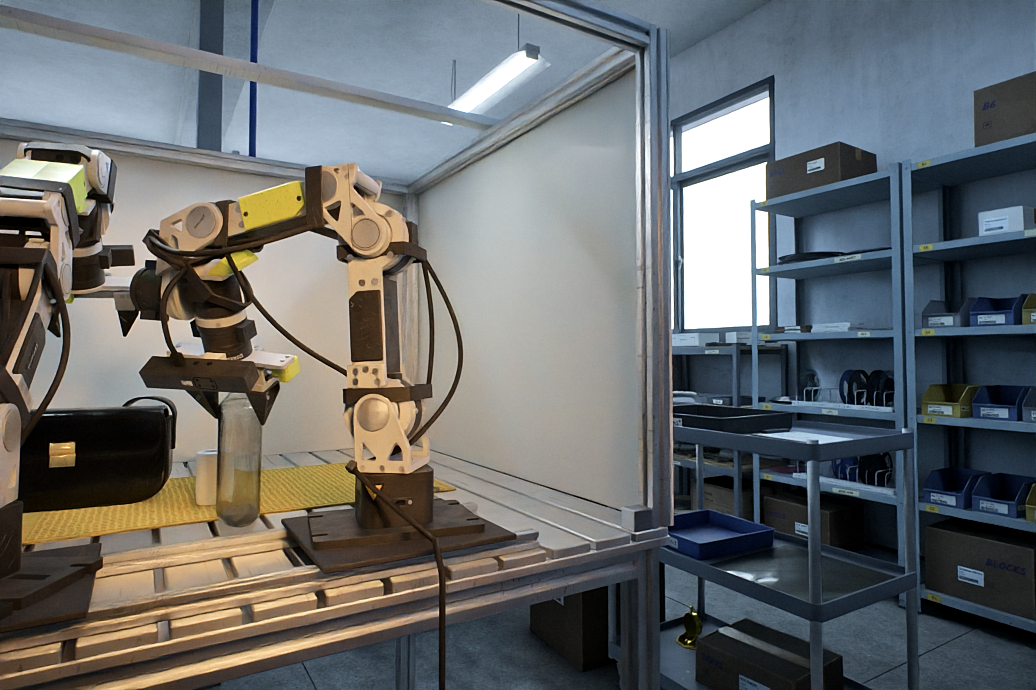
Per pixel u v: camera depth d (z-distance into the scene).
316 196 0.691
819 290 3.462
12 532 0.531
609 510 0.890
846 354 3.323
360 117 5.582
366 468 0.678
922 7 3.029
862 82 3.276
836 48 3.403
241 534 0.699
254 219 0.711
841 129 3.370
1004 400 2.582
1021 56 2.683
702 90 4.219
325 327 1.463
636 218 0.830
